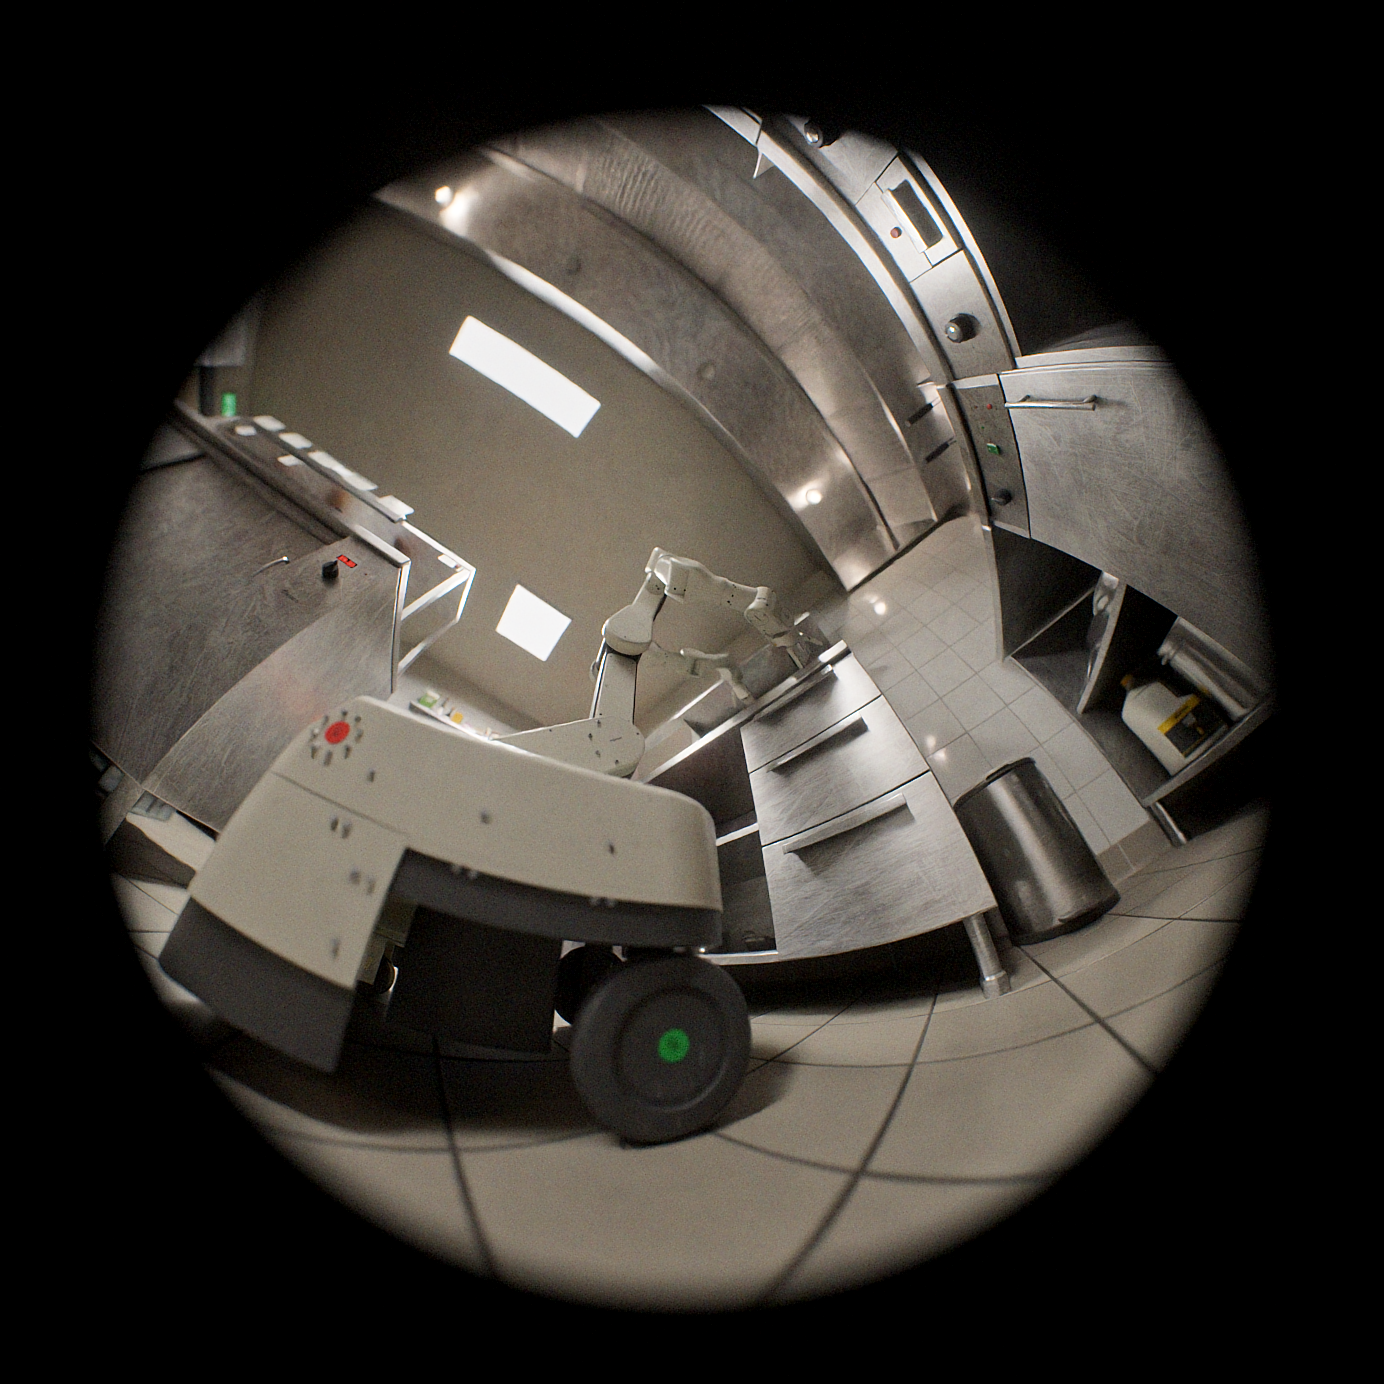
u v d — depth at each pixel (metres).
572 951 0.489
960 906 0.310
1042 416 0.164
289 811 0.121
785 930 0.524
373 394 0.816
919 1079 0.117
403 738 0.227
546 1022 0.204
